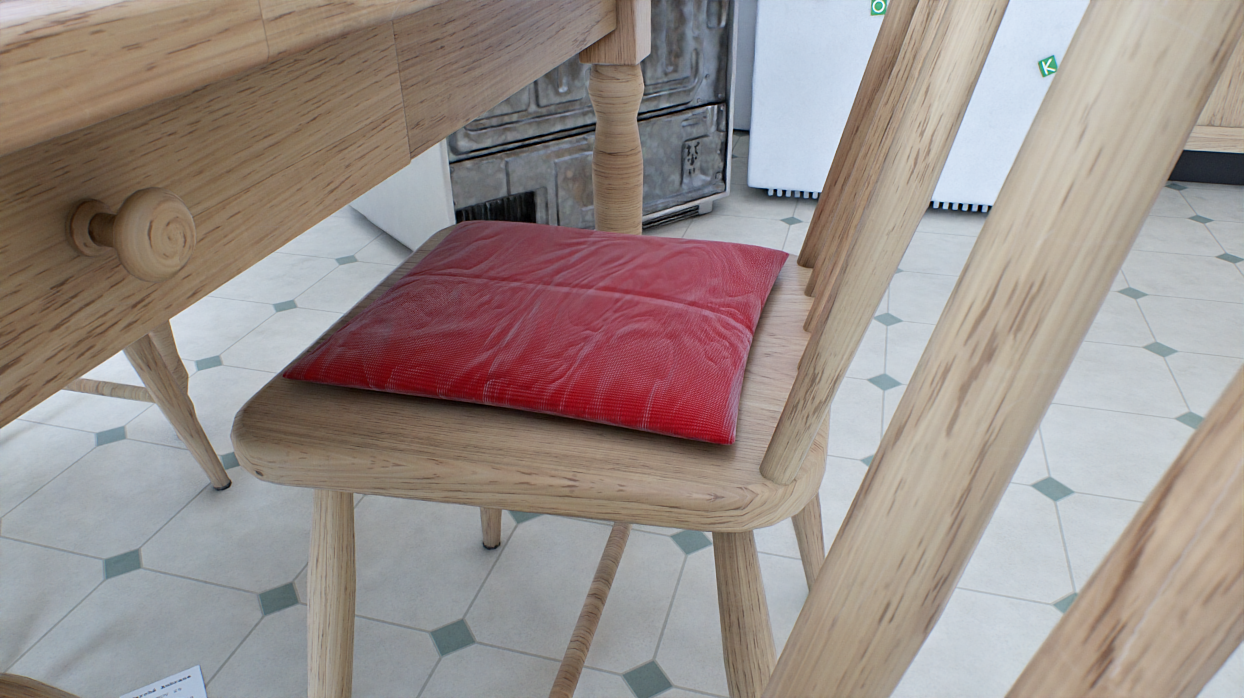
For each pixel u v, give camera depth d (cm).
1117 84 13.2
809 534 96.8
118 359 157.9
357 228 210.5
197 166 34.2
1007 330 15.2
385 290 76.6
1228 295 171.7
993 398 15.7
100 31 22.0
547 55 68.9
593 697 93.4
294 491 124.4
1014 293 15.0
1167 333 159.1
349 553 66.1
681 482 52.8
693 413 54.9
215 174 35.2
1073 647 10.4
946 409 16.3
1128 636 9.8
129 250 27.8
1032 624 100.9
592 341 60.9
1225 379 145.3
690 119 200.0
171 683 95.8
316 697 70.6
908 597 18.0
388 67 46.5
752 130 211.4
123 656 99.3
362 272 188.5
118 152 30.5
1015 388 15.6
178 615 104.5
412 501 122.0
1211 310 166.4
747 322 65.6
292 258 195.6
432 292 68.1
